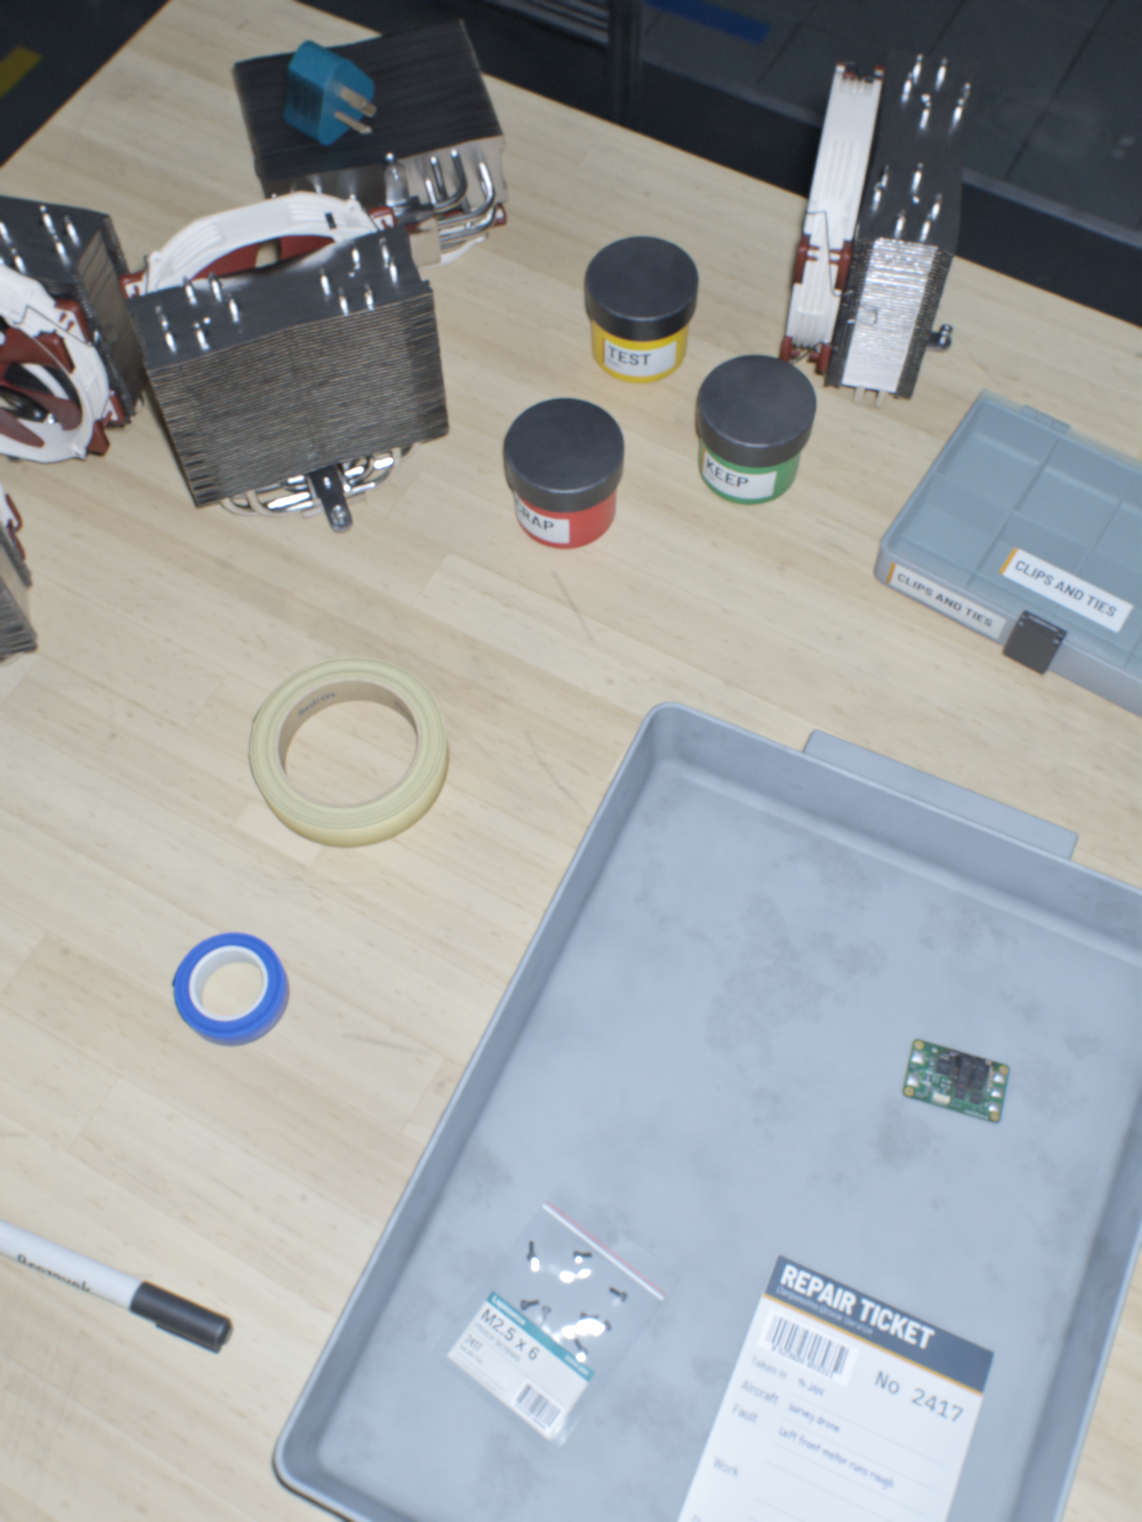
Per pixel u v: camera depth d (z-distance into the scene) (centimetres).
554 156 102.1
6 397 90.9
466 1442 66.2
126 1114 73.2
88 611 86.1
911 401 92.5
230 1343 68.5
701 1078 73.4
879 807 76.0
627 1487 65.4
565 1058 73.9
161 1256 70.2
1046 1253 69.6
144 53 106.9
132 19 236.4
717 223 99.3
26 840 79.7
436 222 90.6
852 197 78.6
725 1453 65.8
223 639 85.2
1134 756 81.5
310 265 77.0
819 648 84.7
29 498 89.6
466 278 97.2
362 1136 72.6
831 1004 75.0
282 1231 70.7
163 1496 65.7
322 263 77.1
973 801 74.6
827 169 79.0
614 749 81.9
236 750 82.0
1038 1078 73.3
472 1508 65.1
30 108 227.6
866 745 81.9
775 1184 71.1
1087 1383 63.1
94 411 82.6
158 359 74.3
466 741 82.2
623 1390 67.1
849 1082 73.3
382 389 81.2
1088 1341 65.0
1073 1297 68.5
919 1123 72.4
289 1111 73.2
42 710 83.2
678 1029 74.5
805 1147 71.9
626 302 87.9
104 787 81.1
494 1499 65.2
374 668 81.6
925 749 81.8
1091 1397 62.2
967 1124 72.3
